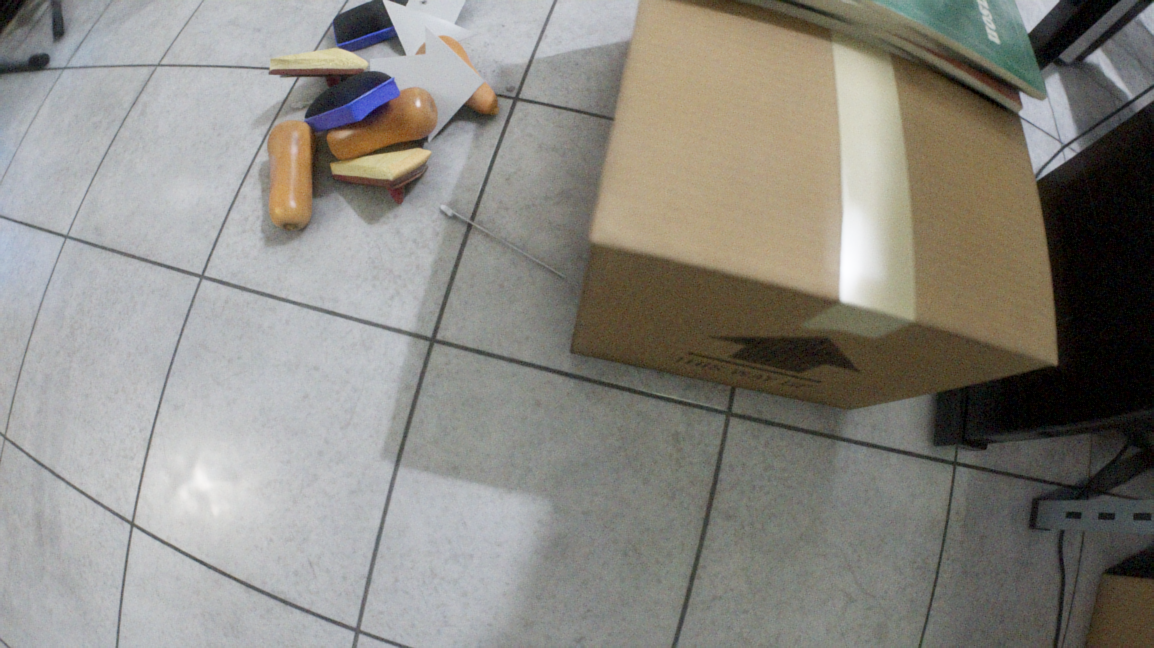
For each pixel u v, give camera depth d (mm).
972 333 236
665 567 455
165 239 517
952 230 251
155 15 617
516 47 592
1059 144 618
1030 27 700
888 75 277
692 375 482
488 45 592
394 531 454
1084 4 286
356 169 500
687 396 495
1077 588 443
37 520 422
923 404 500
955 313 238
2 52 619
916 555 459
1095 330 287
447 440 477
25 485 431
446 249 522
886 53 282
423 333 501
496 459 475
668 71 266
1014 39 259
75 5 640
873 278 240
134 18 618
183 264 510
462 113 564
